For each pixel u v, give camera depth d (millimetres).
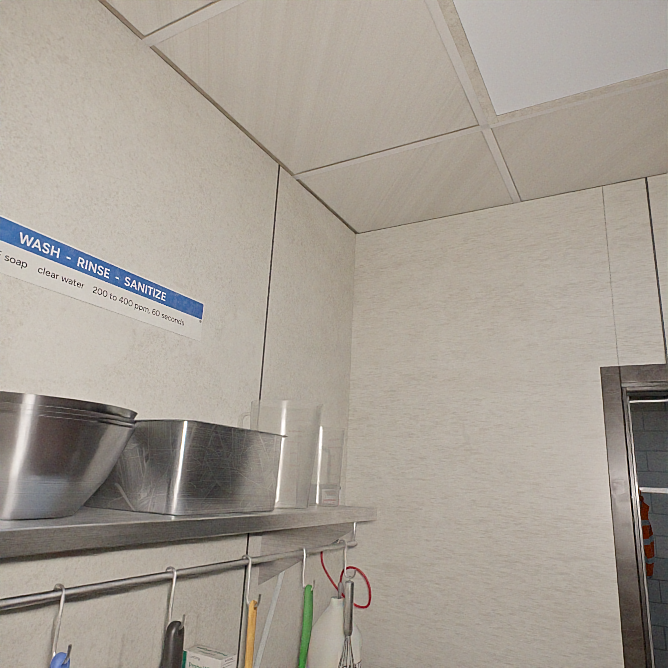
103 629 1026
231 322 1437
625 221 1682
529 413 1678
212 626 1280
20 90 971
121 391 1108
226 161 1476
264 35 1212
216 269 1401
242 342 1471
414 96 1382
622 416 1545
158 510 855
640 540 1643
